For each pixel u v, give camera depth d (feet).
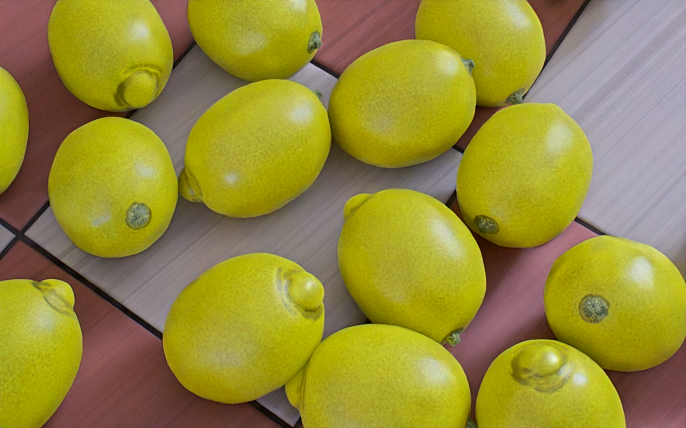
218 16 2.090
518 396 1.660
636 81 2.299
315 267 2.050
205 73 2.273
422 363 1.726
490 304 2.022
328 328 1.987
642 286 1.745
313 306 1.773
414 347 1.750
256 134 1.921
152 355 1.949
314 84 2.268
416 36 2.212
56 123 2.198
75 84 2.060
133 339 1.964
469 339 1.985
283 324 1.734
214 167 1.923
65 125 2.196
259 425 1.889
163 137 2.188
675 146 2.218
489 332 1.993
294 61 2.120
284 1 2.082
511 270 2.060
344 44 2.325
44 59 2.279
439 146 2.031
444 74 1.990
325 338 1.977
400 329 1.797
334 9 2.373
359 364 1.719
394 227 1.846
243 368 1.730
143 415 1.892
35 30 2.317
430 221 1.857
